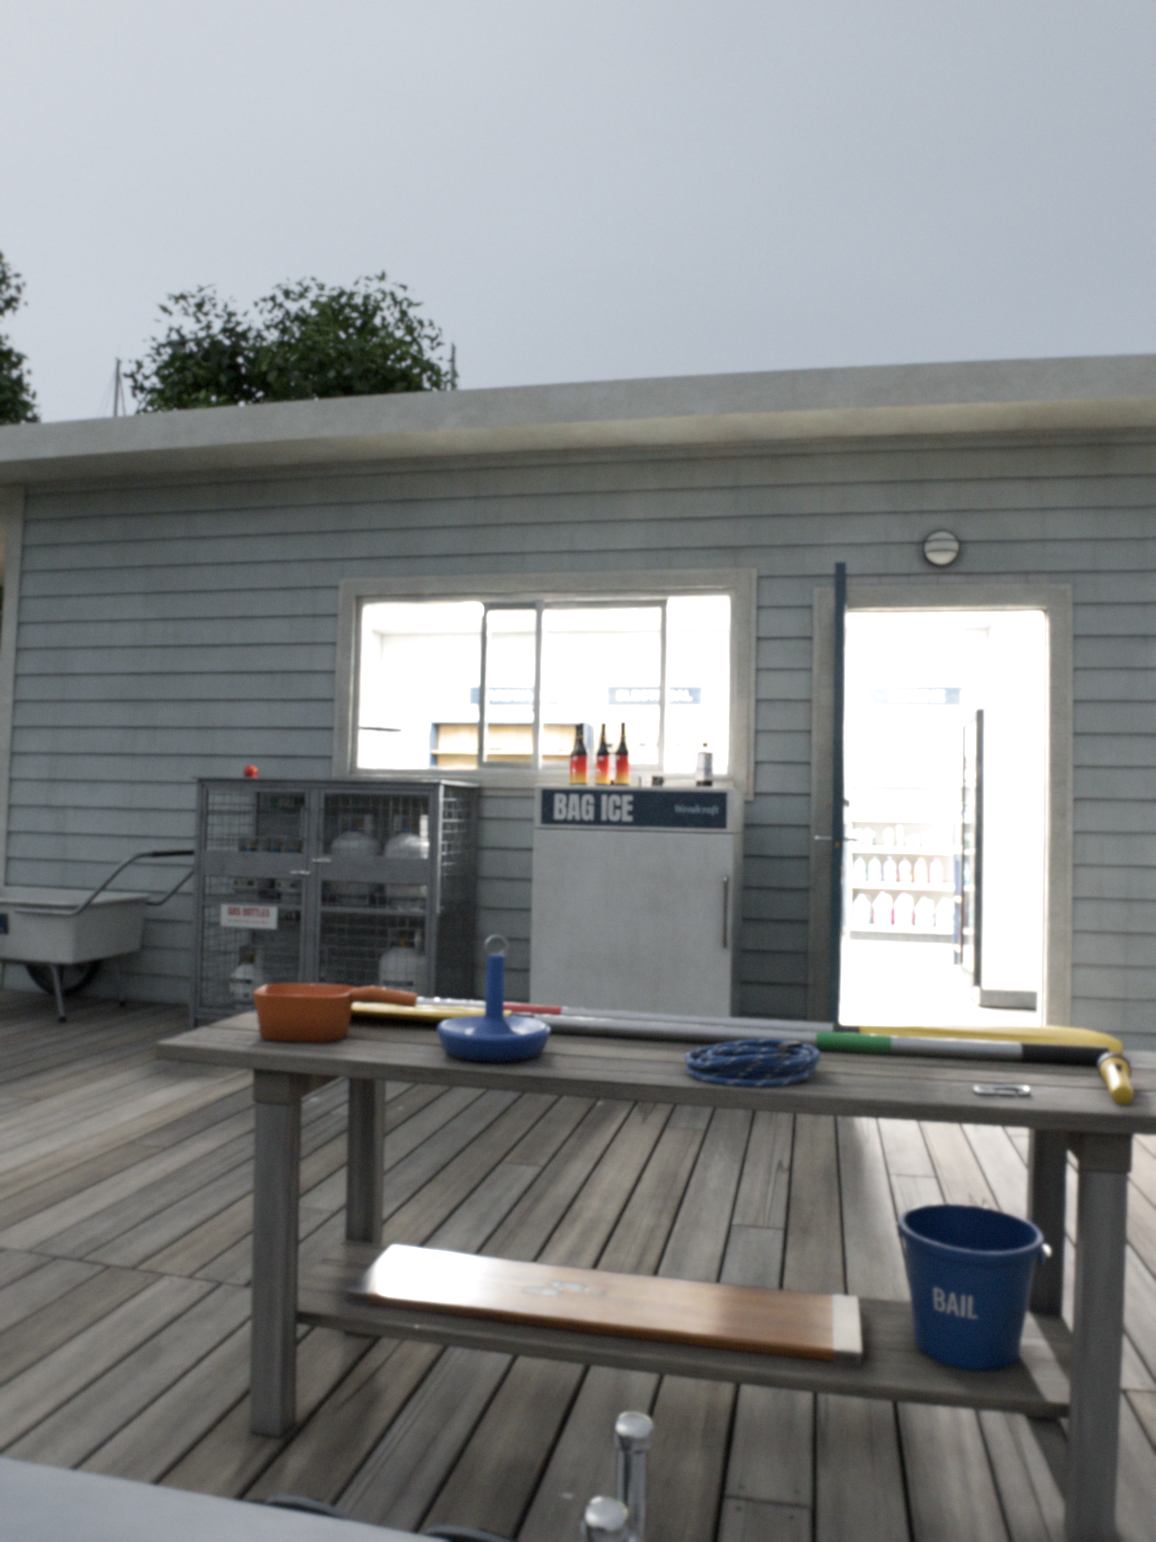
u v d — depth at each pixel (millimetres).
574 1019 1993
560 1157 3322
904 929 9463
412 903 4993
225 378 20832
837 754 4113
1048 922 4814
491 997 1811
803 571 5135
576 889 4579
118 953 5436
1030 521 4931
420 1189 3024
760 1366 1675
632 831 4598
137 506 5930
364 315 19605
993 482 4979
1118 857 4774
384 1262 1989
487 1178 3113
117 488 5960
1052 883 4815
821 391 4581
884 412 4789
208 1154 3240
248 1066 1785
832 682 5068
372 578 5595
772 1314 1812
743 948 5104
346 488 5667
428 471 5581
